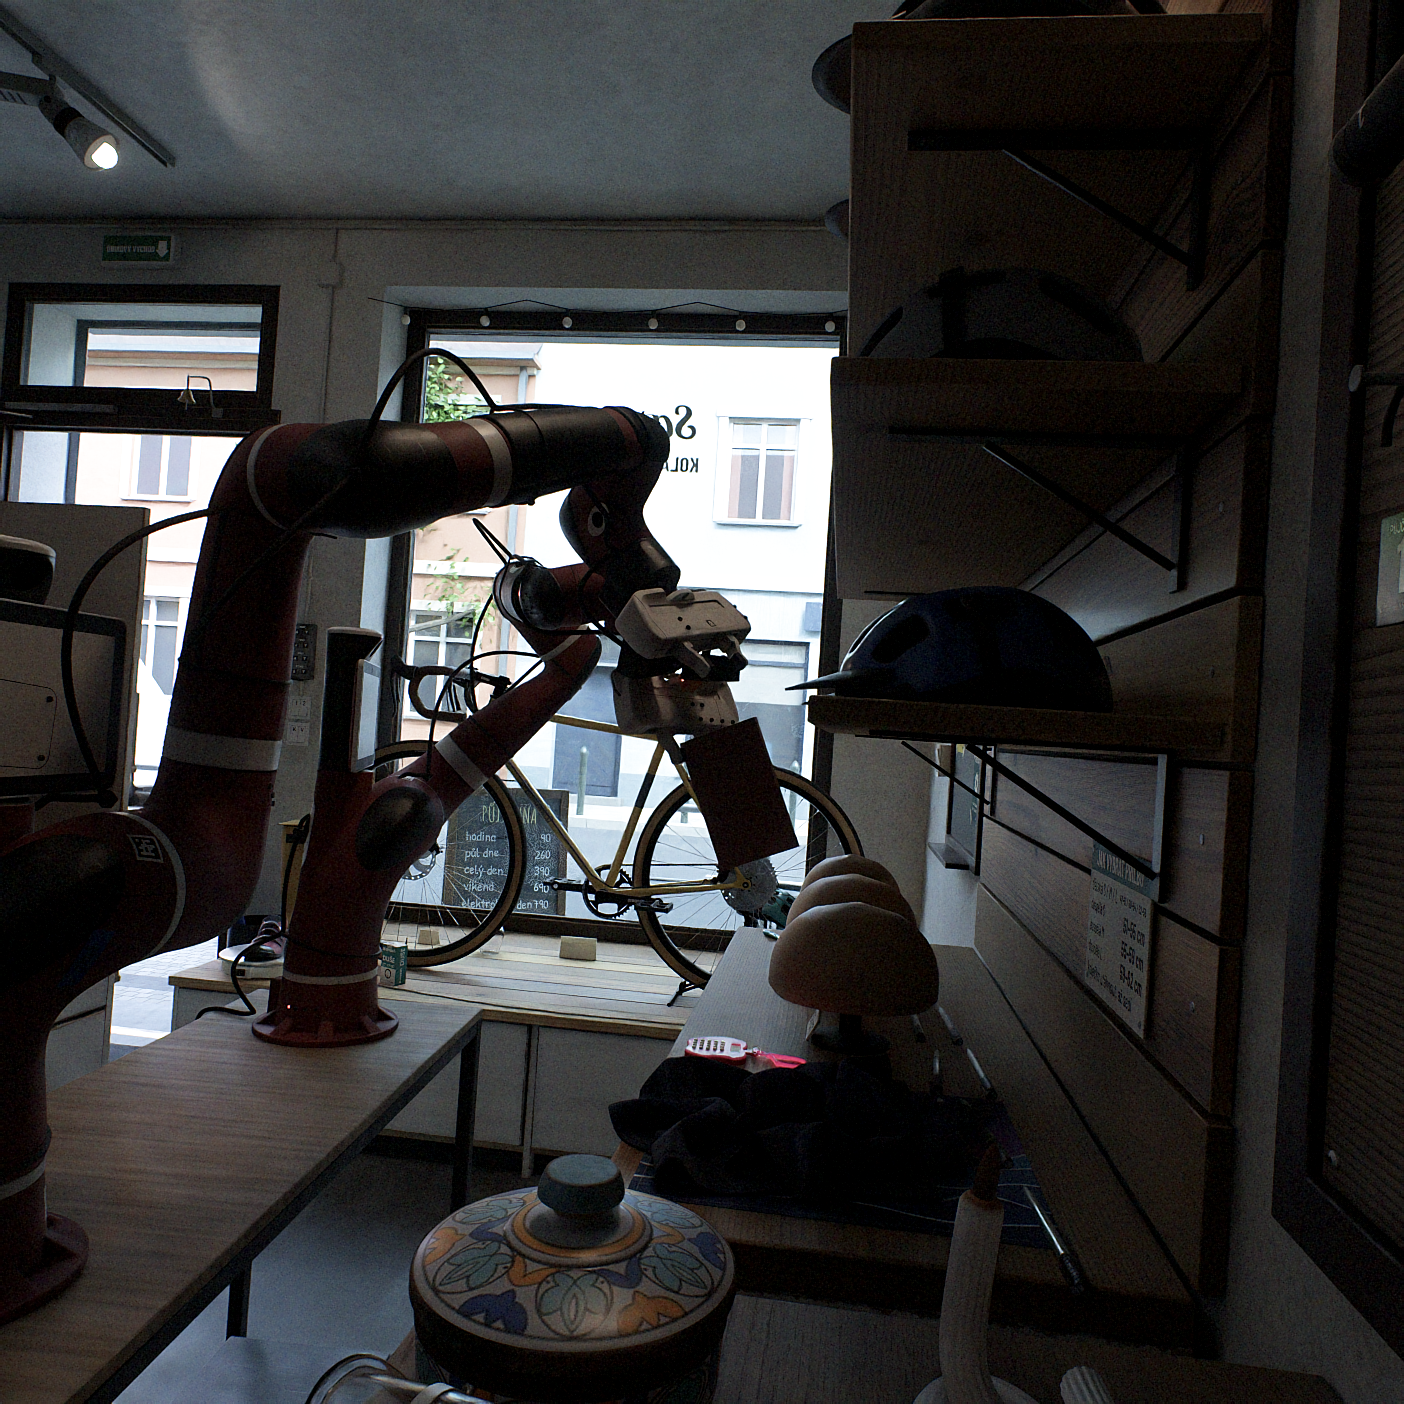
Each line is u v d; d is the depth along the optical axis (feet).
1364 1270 1.593
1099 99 2.713
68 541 5.890
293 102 9.818
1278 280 2.406
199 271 12.335
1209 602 2.661
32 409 12.419
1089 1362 1.871
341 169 10.963
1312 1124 1.808
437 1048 4.901
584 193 11.136
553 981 10.108
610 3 8.173
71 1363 2.440
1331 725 1.823
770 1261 2.488
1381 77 1.618
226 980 9.361
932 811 10.424
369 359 12.030
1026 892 4.796
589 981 10.202
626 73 9.033
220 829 3.172
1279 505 2.348
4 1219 2.670
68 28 8.939
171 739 3.221
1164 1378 1.838
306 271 12.160
